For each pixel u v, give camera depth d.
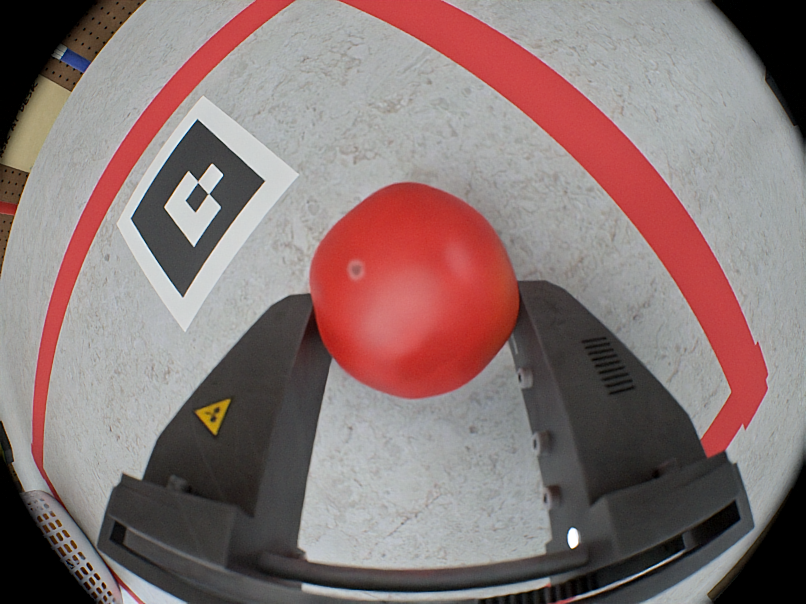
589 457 0.054
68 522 0.162
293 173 0.144
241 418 0.068
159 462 0.057
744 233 0.121
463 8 0.135
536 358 0.084
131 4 0.251
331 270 0.081
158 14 0.157
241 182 0.146
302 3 0.143
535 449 0.074
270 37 0.145
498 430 0.138
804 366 0.111
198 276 0.149
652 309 0.130
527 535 0.137
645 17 0.122
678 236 0.128
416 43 0.138
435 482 0.141
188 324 0.150
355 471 0.144
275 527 0.056
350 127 0.142
